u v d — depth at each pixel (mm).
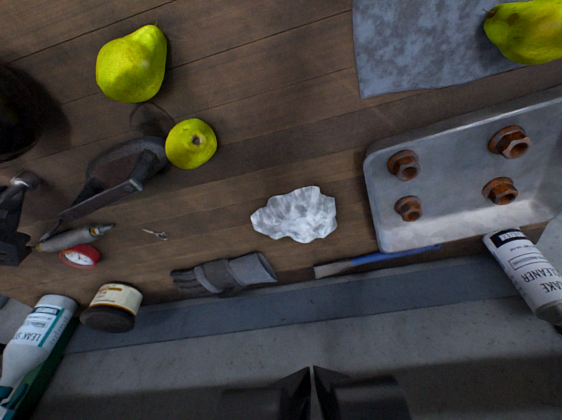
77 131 388
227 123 383
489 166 435
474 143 406
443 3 291
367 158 369
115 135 395
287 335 641
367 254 601
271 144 407
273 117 378
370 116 379
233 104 364
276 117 378
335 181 458
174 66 331
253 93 355
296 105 366
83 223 521
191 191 469
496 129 391
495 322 546
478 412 459
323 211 477
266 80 343
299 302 673
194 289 644
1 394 564
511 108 341
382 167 434
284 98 360
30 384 676
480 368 501
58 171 436
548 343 500
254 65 331
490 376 489
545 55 267
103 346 736
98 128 386
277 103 364
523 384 469
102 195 347
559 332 499
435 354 535
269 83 346
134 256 595
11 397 663
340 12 296
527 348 503
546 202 461
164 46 296
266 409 77
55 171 436
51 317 666
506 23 274
